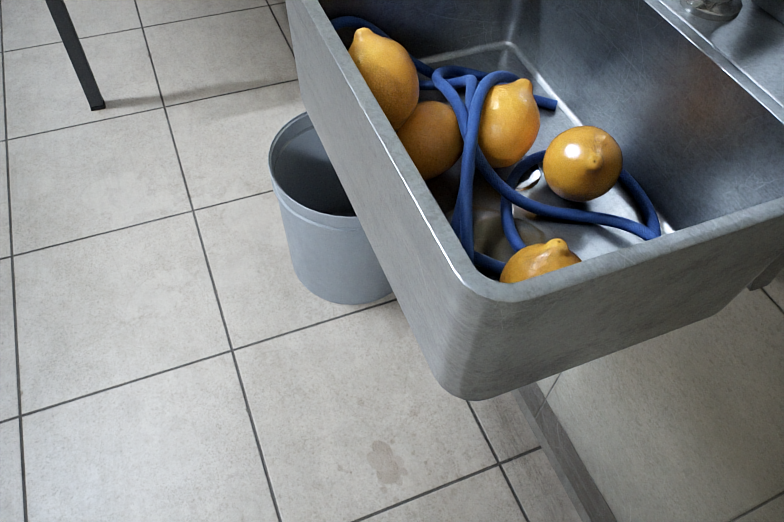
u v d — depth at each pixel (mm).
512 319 337
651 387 805
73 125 1636
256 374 1227
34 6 1959
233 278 1363
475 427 1180
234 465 1118
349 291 1286
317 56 490
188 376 1219
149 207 1476
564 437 1084
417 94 502
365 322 1309
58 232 1420
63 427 1147
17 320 1278
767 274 558
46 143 1592
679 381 748
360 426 1172
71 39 1506
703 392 713
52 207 1464
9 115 1650
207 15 1966
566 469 1112
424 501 1094
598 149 493
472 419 1189
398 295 480
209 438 1146
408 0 609
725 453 706
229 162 1577
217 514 1066
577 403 1005
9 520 1046
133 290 1334
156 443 1136
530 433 1177
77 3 1979
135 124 1648
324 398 1203
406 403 1203
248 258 1398
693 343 706
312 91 557
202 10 1982
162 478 1099
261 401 1194
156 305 1313
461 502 1095
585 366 949
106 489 1083
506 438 1169
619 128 566
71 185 1508
